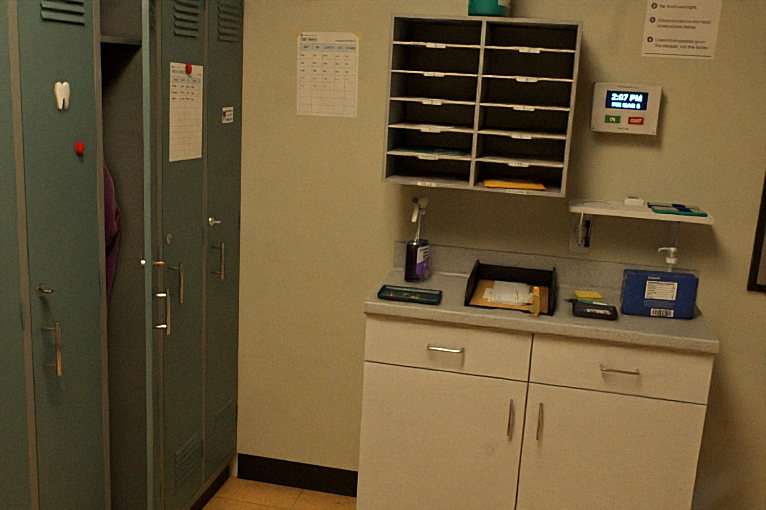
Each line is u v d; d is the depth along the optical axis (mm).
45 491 1870
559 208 2662
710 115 2505
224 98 2651
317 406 3002
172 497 2563
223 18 2580
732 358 2644
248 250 2930
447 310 2351
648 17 2483
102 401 2081
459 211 2735
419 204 2595
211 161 2599
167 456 2496
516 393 2379
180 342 2506
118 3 2179
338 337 2926
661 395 2289
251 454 3104
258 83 2792
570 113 2303
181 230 2435
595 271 2658
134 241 2318
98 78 1914
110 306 2380
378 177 2771
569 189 2643
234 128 2759
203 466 2789
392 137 2504
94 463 2072
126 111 2240
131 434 2457
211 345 2751
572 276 2678
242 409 3072
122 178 2285
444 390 2426
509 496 2452
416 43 2355
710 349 2209
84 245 1927
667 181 2572
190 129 2425
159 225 2292
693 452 2304
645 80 2524
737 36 2443
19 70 1635
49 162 1760
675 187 2571
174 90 2299
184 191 2428
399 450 2498
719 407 2686
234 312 2931
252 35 2761
